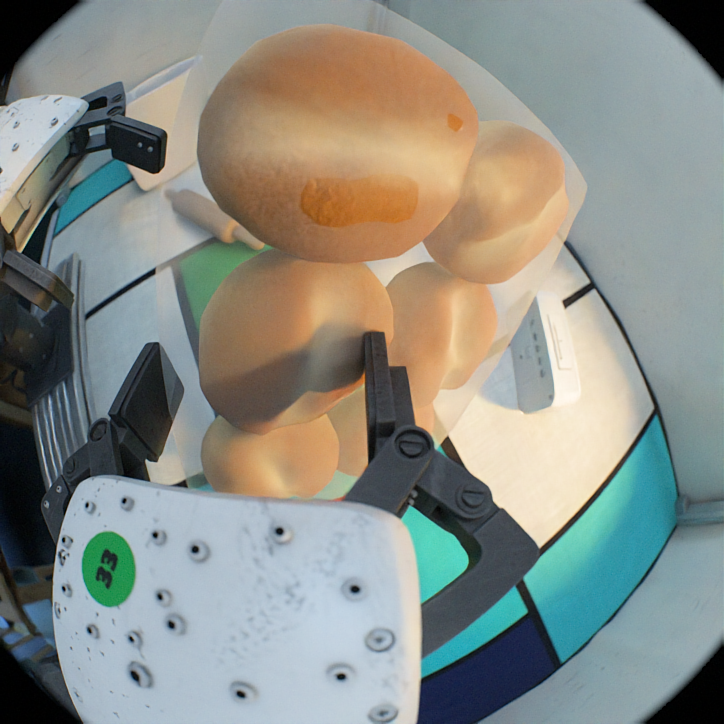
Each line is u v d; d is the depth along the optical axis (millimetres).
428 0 273
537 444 327
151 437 99
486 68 338
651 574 255
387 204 78
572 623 244
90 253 359
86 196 405
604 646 191
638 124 182
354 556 52
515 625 250
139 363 99
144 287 347
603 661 162
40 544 753
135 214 388
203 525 54
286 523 57
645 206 258
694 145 114
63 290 80
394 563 52
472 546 69
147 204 396
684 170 157
